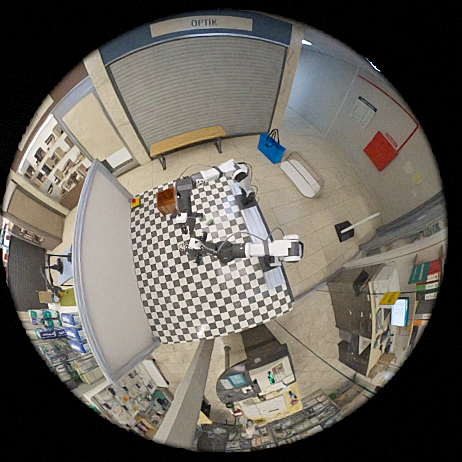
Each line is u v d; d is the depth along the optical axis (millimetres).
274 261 689
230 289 826
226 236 937
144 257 893
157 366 1204
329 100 1819
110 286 546
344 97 1303
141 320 679
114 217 768
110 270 596
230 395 643
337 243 1799
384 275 640
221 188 1062
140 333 595
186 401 231
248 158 2347
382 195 1736
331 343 1238
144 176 2279
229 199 1028
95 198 576
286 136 2669
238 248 482
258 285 830
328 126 2511
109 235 675
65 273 902
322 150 2573
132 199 966
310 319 1448
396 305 440
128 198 1012
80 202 429
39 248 1398
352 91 931
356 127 1622
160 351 1317
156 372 1080
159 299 799
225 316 768
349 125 1797
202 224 967
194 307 788
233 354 1337
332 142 2726
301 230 1884
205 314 773
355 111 1318
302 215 1962
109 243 657
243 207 954
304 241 1829
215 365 1269
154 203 1034
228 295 813
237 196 983
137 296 766
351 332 938
